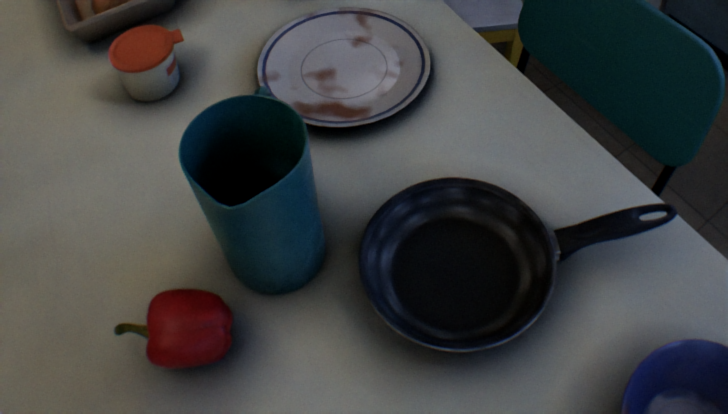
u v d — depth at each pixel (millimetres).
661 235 619
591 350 509
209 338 446
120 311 504
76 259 543
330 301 543
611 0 852
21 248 543
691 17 1966
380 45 862
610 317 538
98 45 831
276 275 517
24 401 428
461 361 499
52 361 455
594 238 570
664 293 558
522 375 488
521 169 697
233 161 553
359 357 497
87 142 677
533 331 526
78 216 587
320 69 814
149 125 713
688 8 1966
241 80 795
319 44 857
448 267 579
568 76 953
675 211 592
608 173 694
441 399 467
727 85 1907
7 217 571
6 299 496
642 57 823
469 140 732
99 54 815
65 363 455
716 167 1612
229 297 535
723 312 536
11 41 820
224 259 570
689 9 1963
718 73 724
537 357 503
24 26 853
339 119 729
